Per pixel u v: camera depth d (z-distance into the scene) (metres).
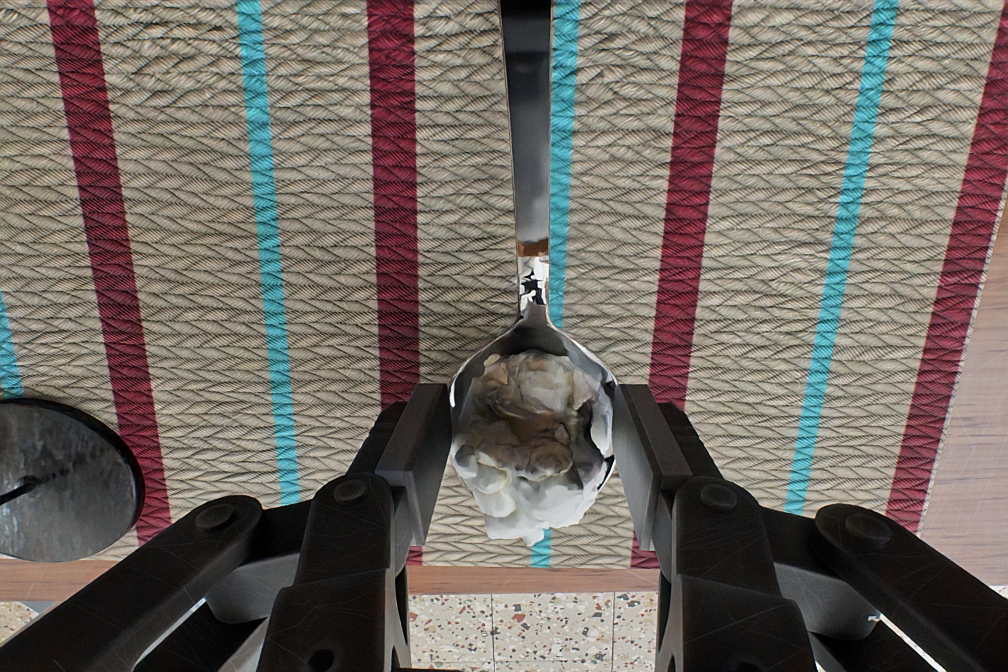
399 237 0.121
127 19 0.109
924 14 0.110
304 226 0.120
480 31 0.110
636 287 0.124
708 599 0.051
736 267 0.123
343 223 0.120
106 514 0.134
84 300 0.124
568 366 0.115
